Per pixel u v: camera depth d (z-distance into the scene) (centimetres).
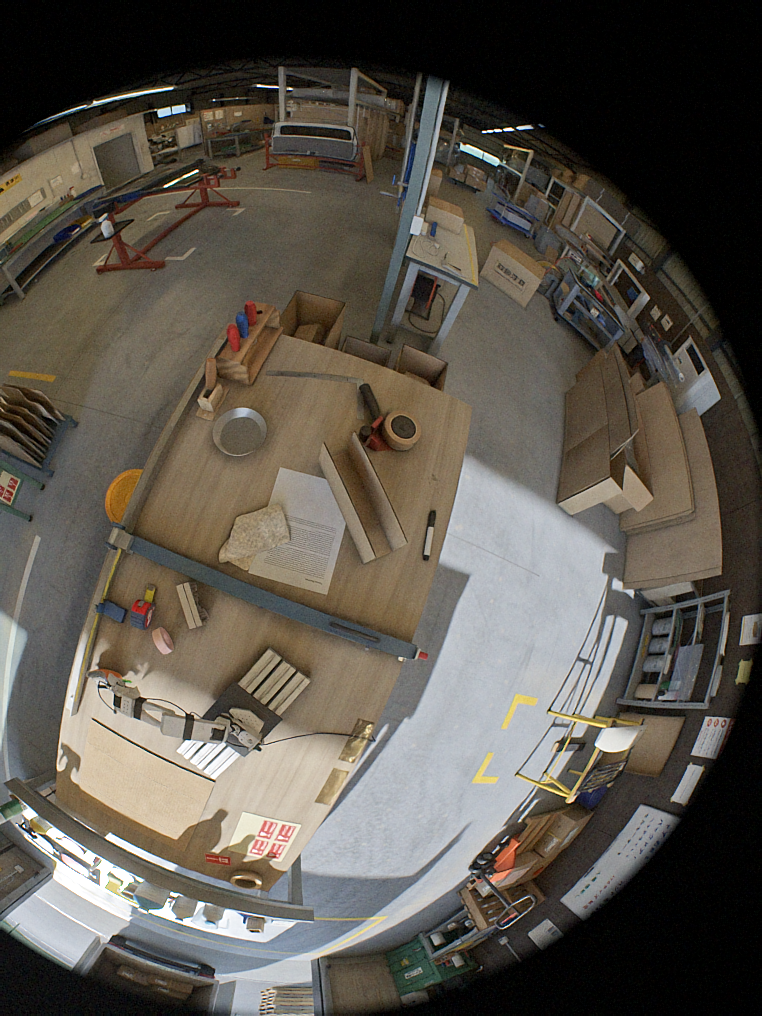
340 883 143.0
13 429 143.8
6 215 88.0
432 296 171.2
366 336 204.0
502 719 164.1
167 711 75.1
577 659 167.9
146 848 82.2
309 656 96.1
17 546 182.7
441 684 169.4
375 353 186.7
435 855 145.1
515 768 156.6
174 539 101.6
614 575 176.7
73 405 198.2
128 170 225.8
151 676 95.0
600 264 190.7
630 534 175.8
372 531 101.1
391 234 230.7
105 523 184.6
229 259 220.4
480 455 190.3
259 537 100.0
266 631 97.3
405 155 50.7
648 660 141.6
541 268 174.2
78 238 251.5
